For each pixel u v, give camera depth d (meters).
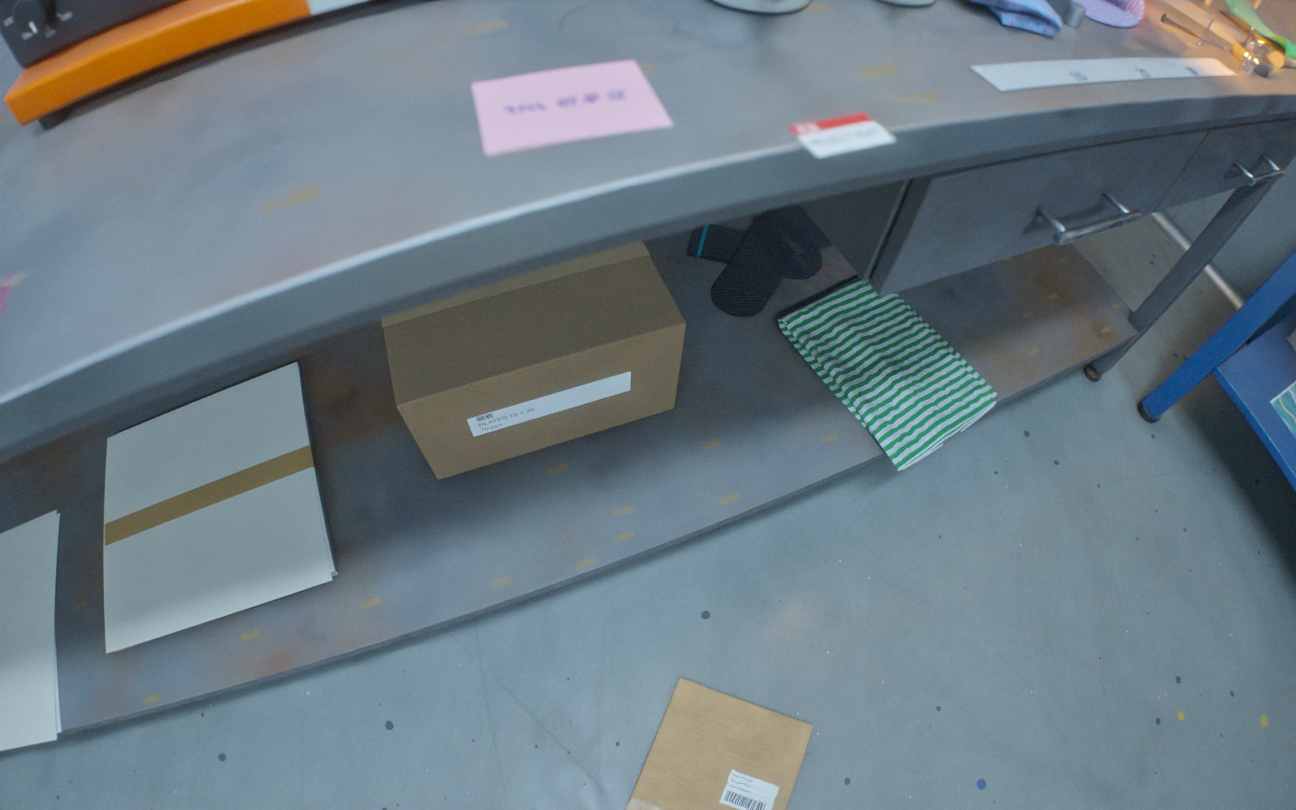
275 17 0.340
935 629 0.912
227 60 0.352
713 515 0.838
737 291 1.043
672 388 0.875
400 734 0.843
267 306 0.238
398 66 0.325
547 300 0.778
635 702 0.872
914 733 0.828
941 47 0.345
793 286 1.056
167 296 0.233
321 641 0.745
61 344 0.221
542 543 0.820
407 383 0.715
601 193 0.260
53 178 0.294
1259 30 0.485
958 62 0.335
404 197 0.259
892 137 0.291
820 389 0.943
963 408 0.911
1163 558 0.947
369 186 0.264
